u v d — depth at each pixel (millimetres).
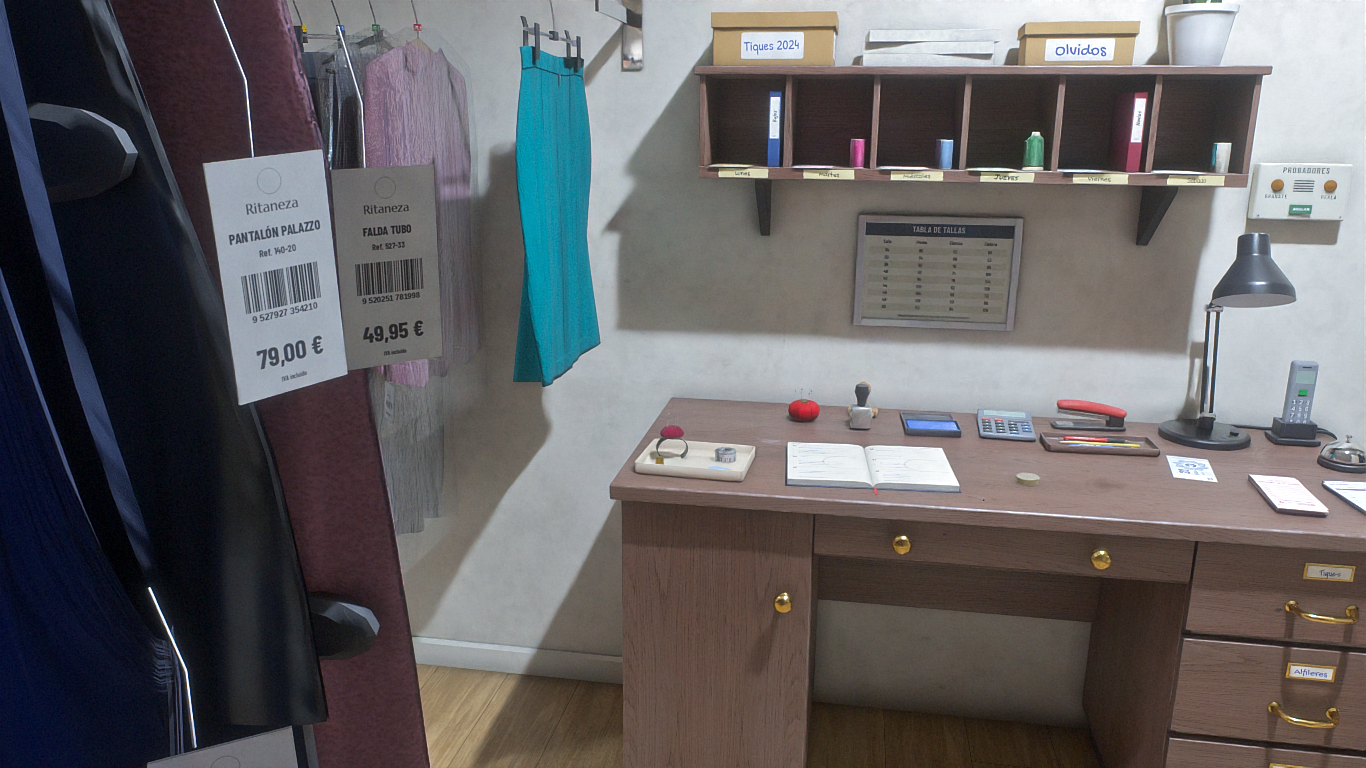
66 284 250
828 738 2312
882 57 1889
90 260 297
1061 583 2229
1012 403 2199
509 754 2243
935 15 2033
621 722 2366
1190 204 2039
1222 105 1947
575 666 2538
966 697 2389
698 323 2275
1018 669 2349
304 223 299
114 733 258
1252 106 1800
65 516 244
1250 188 2013
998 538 1683
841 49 2080
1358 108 1946
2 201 250
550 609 2522
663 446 1942
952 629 2352
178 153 348
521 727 2343
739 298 2245
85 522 245
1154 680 1809
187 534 316
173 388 304
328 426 370
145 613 270
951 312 2167
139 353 302
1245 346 2088
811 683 2161
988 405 2209
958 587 2272
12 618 251
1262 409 2113
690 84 2149
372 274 351
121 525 265
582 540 2459
